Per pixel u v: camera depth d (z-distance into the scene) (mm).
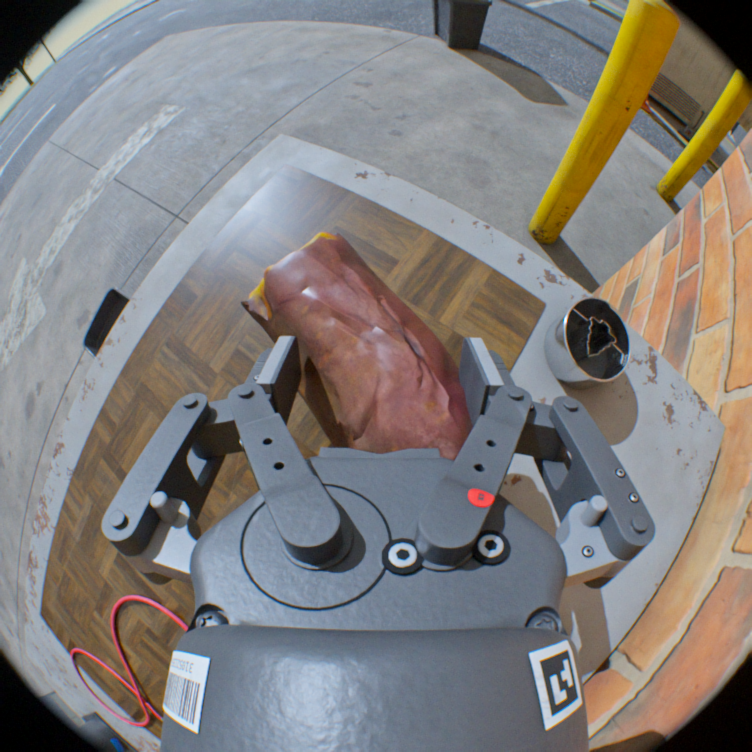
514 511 71
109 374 206
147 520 66
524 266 205
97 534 179
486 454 78
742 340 195
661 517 163
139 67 1842
